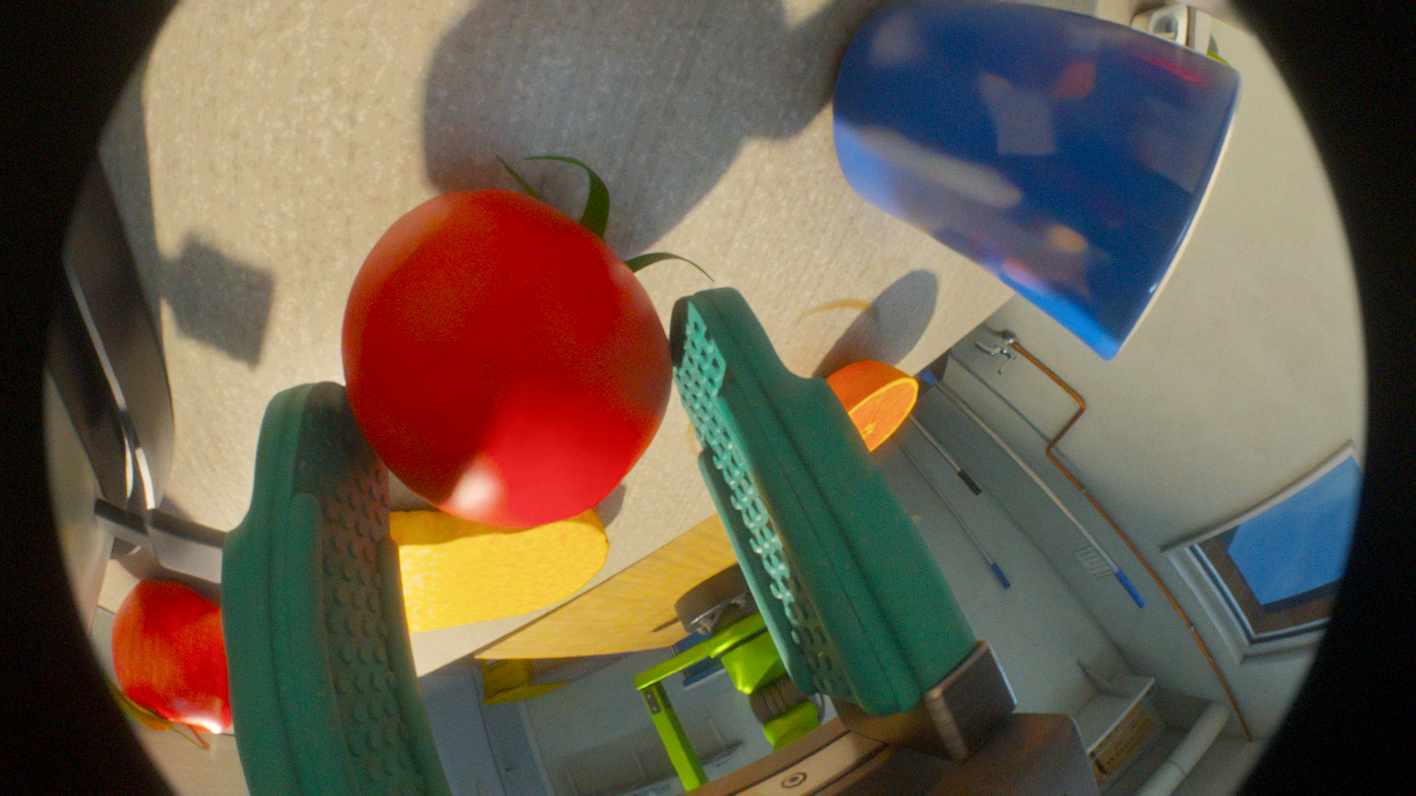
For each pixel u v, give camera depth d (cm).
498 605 16.7
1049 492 93.9
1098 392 79.1
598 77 6.6
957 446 173.7
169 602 5.4
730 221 10.7
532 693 162.5
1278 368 24.2
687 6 6.1
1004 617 132.6
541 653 47.7
